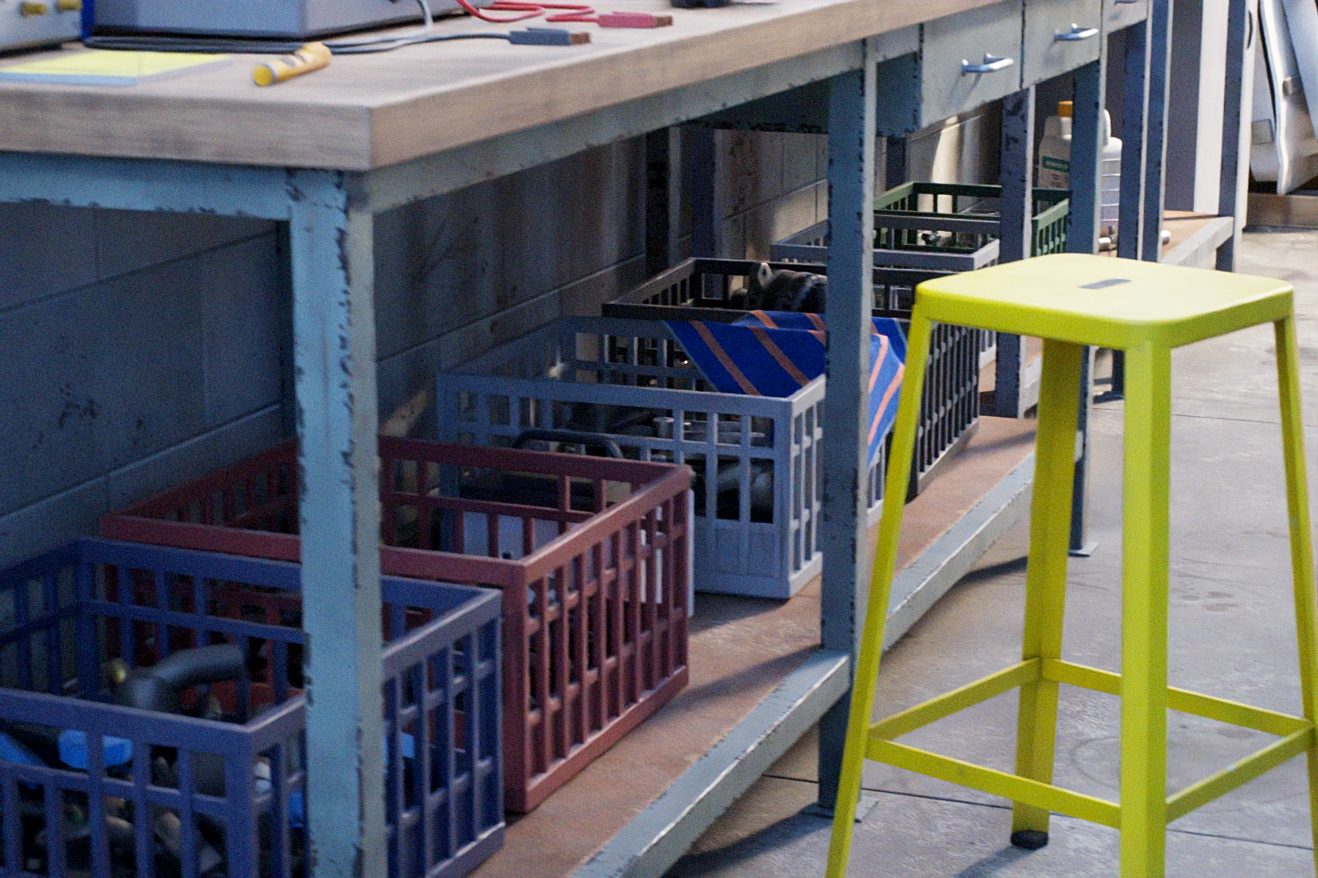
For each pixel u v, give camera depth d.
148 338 2.891
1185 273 2.578
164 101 1.745
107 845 2.054
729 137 4.556
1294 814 2.996
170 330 2.931
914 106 3.003
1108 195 5.689
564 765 2.524
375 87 1.794
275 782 2.021
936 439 3.683
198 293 2.980
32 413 2.700
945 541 3.386
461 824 2.315
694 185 4.340
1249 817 2.987
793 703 2.777
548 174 3.856
